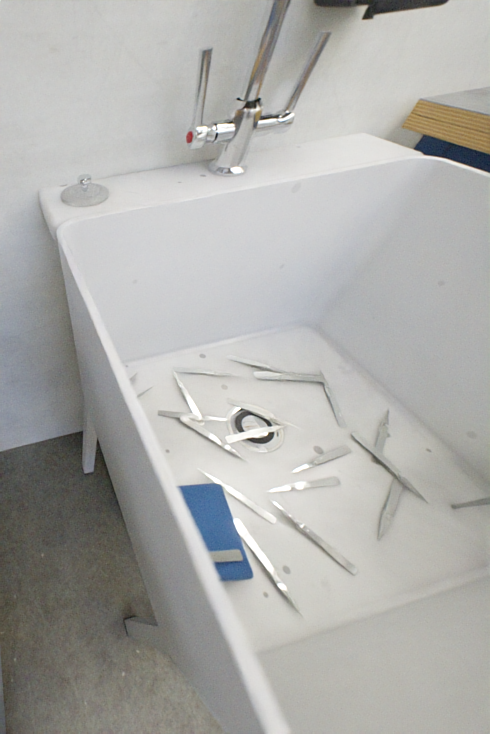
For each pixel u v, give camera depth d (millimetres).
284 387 569
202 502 430
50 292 622
